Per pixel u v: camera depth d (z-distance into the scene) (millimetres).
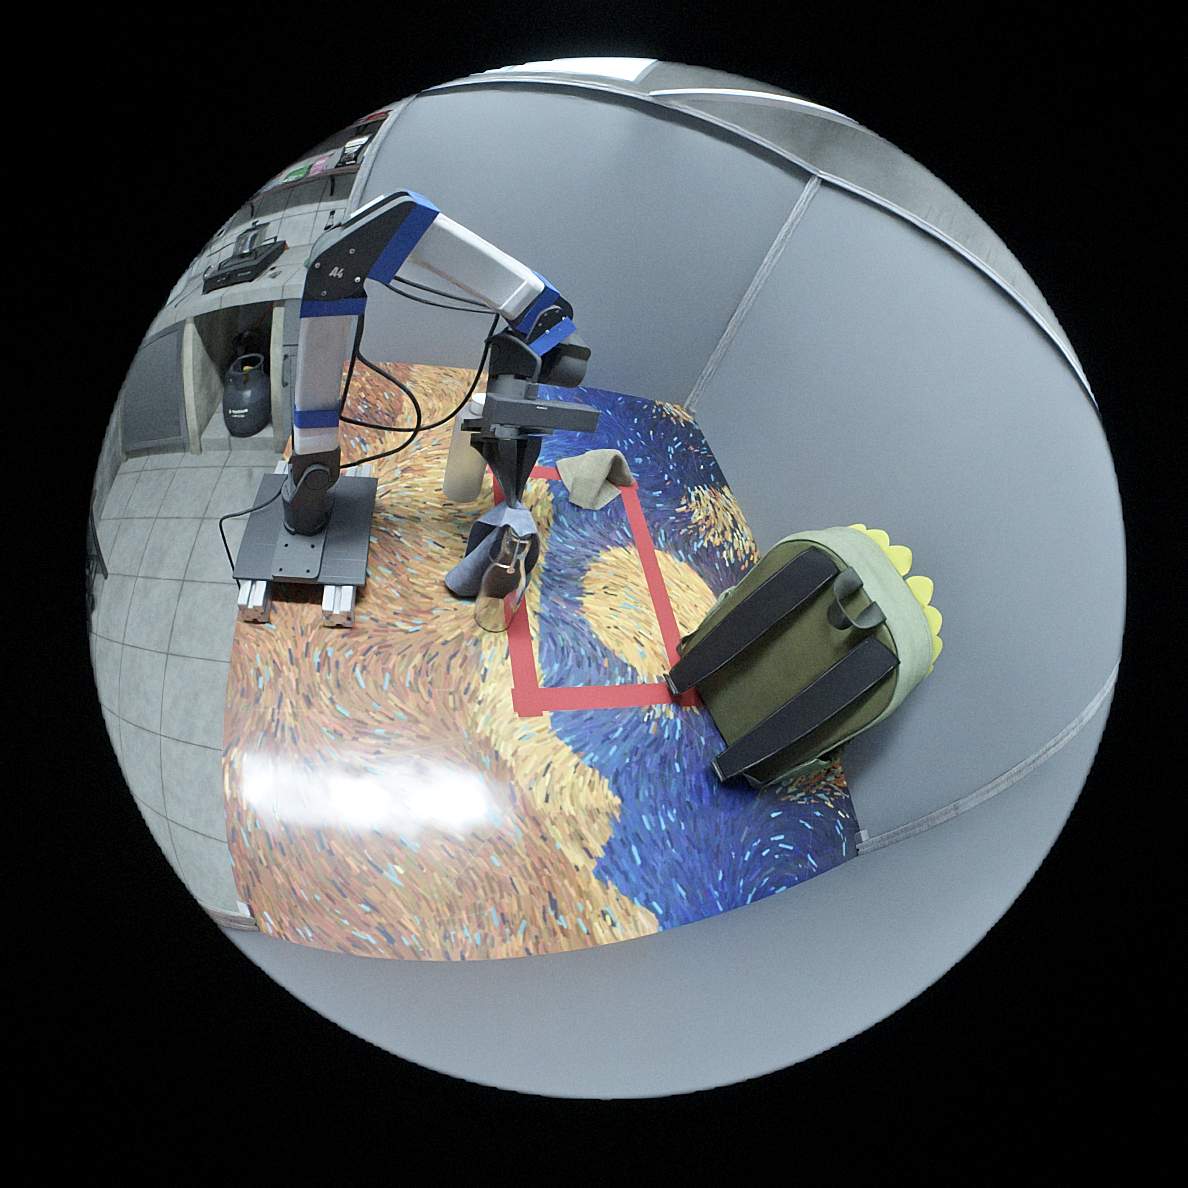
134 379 997
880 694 463
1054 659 386
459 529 753
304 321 361
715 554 922
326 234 327
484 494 814
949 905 145
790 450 893
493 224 753
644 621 771
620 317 991
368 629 603
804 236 791
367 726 529
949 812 493
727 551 940
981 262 392
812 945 211
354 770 491
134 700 927
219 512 1491
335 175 1163
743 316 1005
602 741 628
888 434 671
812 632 526
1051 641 395
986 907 99
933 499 596
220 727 1091
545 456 924
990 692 484
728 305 997
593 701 659
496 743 578
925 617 489
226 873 815
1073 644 354
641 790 603
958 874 195
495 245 794
